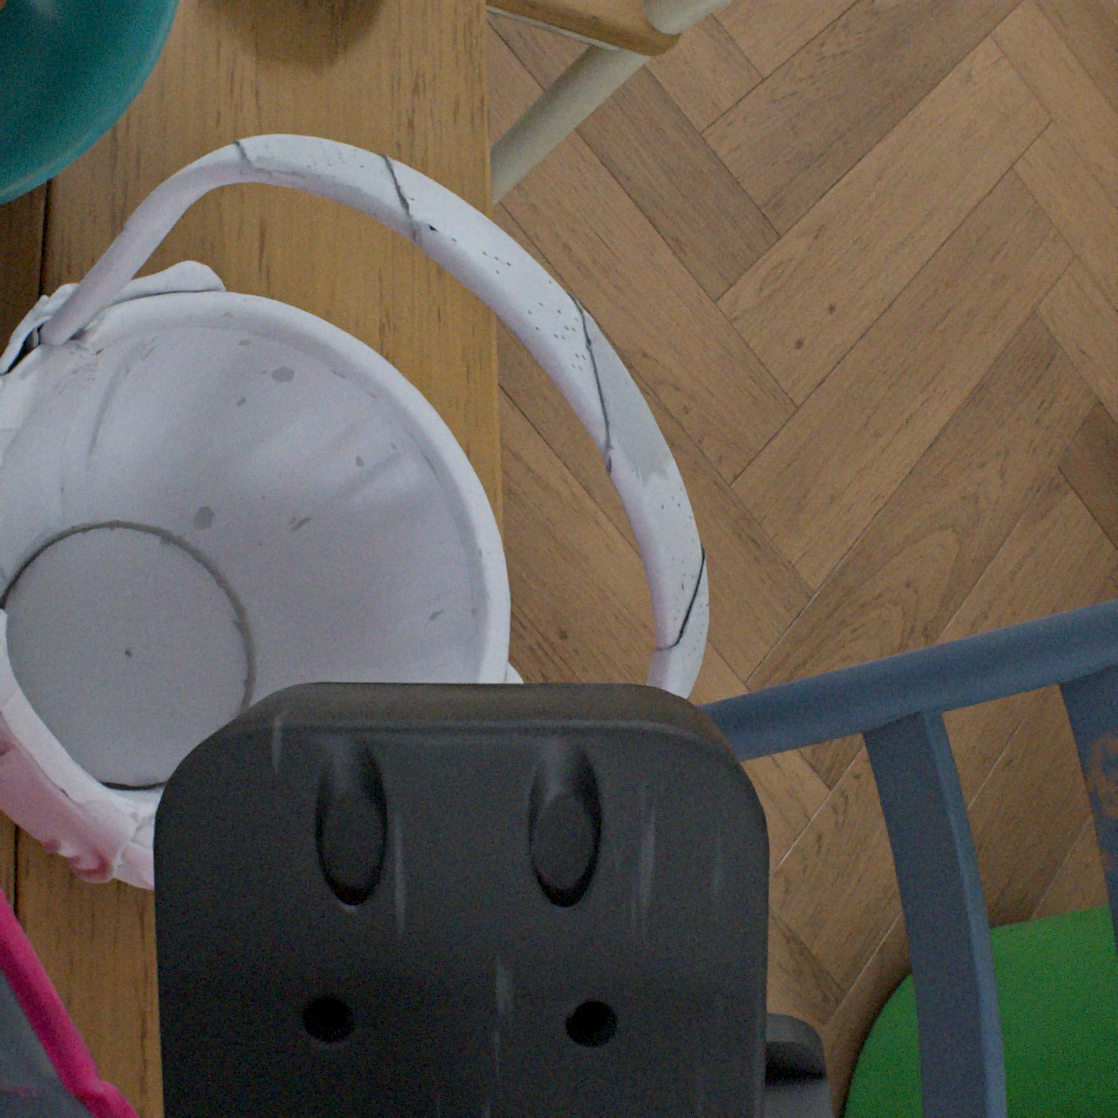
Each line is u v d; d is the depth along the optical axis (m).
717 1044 0.132
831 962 1.643
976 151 2.113
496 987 0.132
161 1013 0.132
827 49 2.010
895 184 2.007
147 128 0.616
